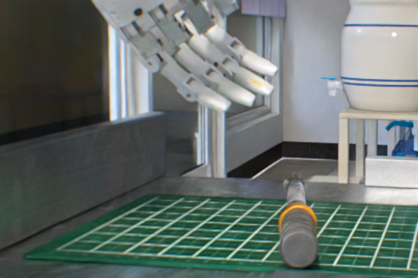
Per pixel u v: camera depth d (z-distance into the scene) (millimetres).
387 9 1868
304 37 5062
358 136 2179
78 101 6446
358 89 1911
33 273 518
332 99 5082
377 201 765
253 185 836
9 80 5450
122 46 2840
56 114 6100
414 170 831
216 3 532
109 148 741
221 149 3864
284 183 786
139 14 485
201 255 554
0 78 5344
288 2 5050
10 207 579
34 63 5763
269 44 4937
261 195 784
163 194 763
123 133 771
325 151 5127
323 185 842
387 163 834
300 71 5089
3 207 570
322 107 5097
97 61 6762
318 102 5097
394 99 1886
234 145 4047
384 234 622
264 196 779
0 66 5340
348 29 1920
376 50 1863
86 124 6596
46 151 627
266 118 4667
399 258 555
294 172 792
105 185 735
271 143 4847
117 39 2836
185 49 627
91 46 6643
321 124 5110
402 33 1853
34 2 5740
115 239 594
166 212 686
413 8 1875
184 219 662
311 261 507
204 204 721
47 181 630
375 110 1911
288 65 5096
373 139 2602
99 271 525
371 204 734
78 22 6406
